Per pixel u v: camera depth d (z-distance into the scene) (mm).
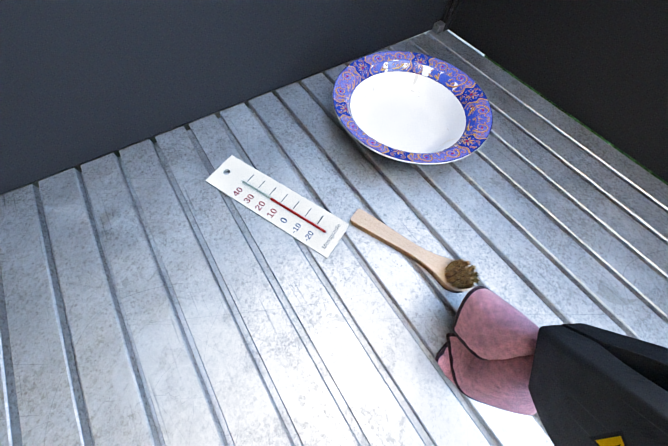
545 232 366
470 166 414
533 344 195
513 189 397
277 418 260
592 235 367
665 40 352
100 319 293
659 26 350
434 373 283
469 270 310
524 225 370
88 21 271
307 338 304
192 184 378
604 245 360
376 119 442
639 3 355
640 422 118
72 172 379
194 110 419
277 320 300
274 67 438
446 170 408
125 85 337
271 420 259
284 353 286
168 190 372
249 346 298
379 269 332
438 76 436
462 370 265
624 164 429
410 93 463
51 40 267
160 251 332
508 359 221
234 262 329
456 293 323
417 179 398
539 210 382
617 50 392
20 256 322
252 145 415
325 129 437
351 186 396
